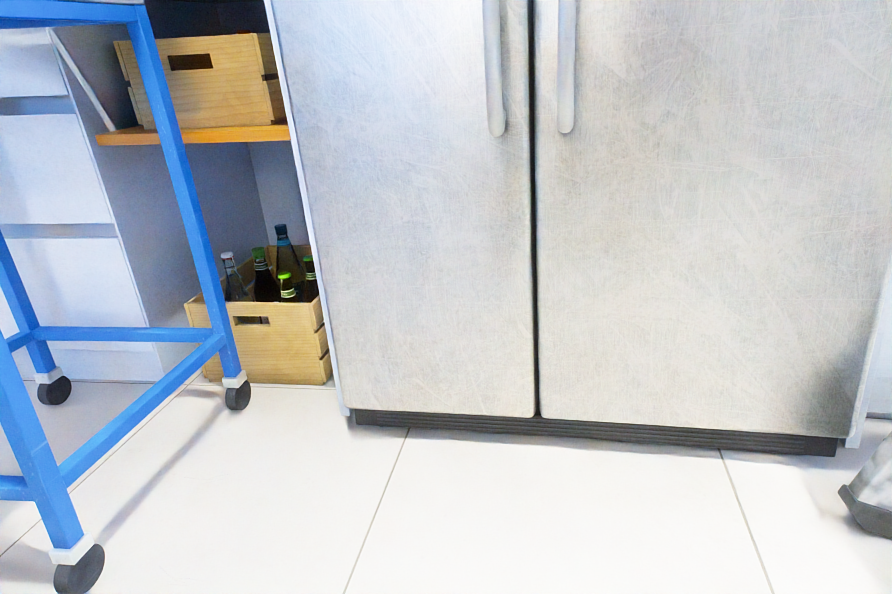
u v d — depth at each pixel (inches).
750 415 40.69
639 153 35.24
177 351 58.17
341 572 36.75
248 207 70.49
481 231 39.04
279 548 38.89
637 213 36.65
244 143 69.75
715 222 36.02
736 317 38.13
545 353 41.79
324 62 36.62
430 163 37.86
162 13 56.58
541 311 40.61
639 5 32.30
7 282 52.39
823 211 34.71
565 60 31.78
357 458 46.34
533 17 33.94
